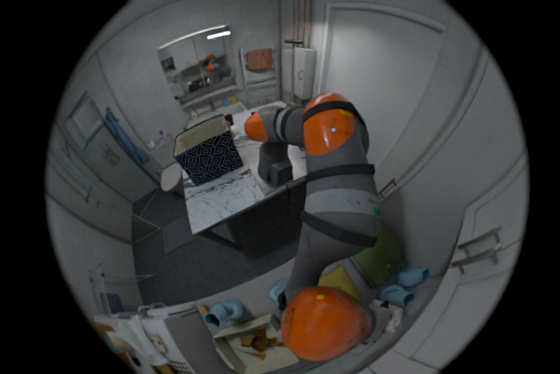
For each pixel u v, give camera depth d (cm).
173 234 150.5
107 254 67.7
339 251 17.6
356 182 18.5
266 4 72.8
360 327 10.7
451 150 25.6
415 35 27.4
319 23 70.5
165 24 40.5
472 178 19.4
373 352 22.6
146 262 121.3
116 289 52.1
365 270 55.1
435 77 33.4
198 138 85.4
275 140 52.9
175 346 17.0
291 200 183.1
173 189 146.9
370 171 18.9
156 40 49.6
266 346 35.8
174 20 43.1
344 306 12.1
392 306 26.1
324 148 21.4
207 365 18.6
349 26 59.3
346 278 57.8
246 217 170.0
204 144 68.2
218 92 138.1
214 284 123.0
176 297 104.8
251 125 53.9
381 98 82.1
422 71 41.6
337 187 19.1
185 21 52.1
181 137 76.7
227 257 142.1
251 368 26.4
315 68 113.1
